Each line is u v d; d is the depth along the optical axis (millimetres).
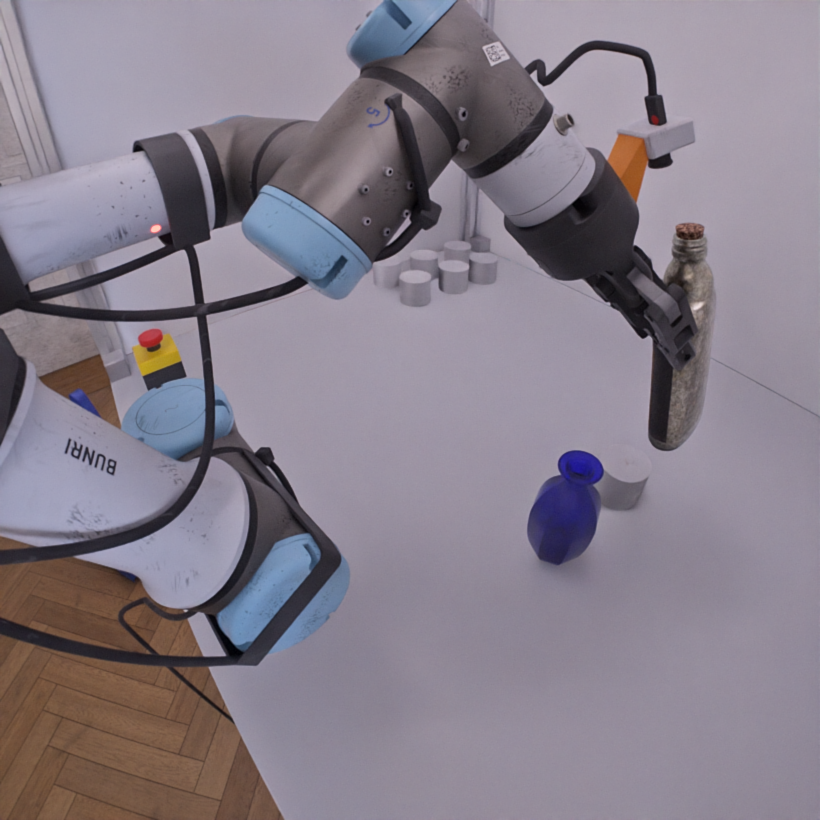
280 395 667
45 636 140
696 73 613
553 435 619
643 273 261
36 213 173
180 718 914
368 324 839
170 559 199
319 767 297
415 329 829
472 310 894
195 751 860
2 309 174
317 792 282
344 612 409
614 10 661
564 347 799
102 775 785
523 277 1032
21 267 177
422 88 182
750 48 539
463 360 755
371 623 402
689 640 385
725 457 588
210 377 236
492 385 704
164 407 324
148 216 212
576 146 228
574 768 301
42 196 174
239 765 850
